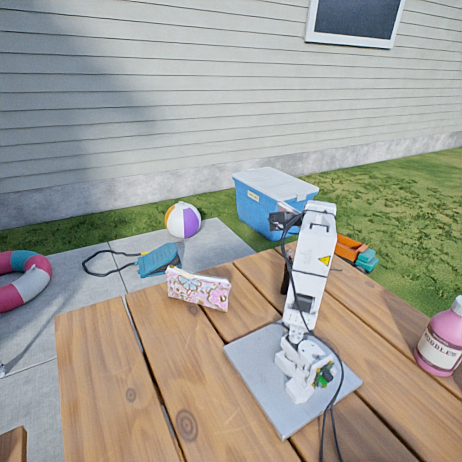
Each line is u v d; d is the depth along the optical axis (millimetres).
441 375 519
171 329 594
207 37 2412
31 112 2069
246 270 771
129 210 2699
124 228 2411
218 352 551
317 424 446
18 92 1986
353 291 713
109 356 536
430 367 523
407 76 3829
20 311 1589
